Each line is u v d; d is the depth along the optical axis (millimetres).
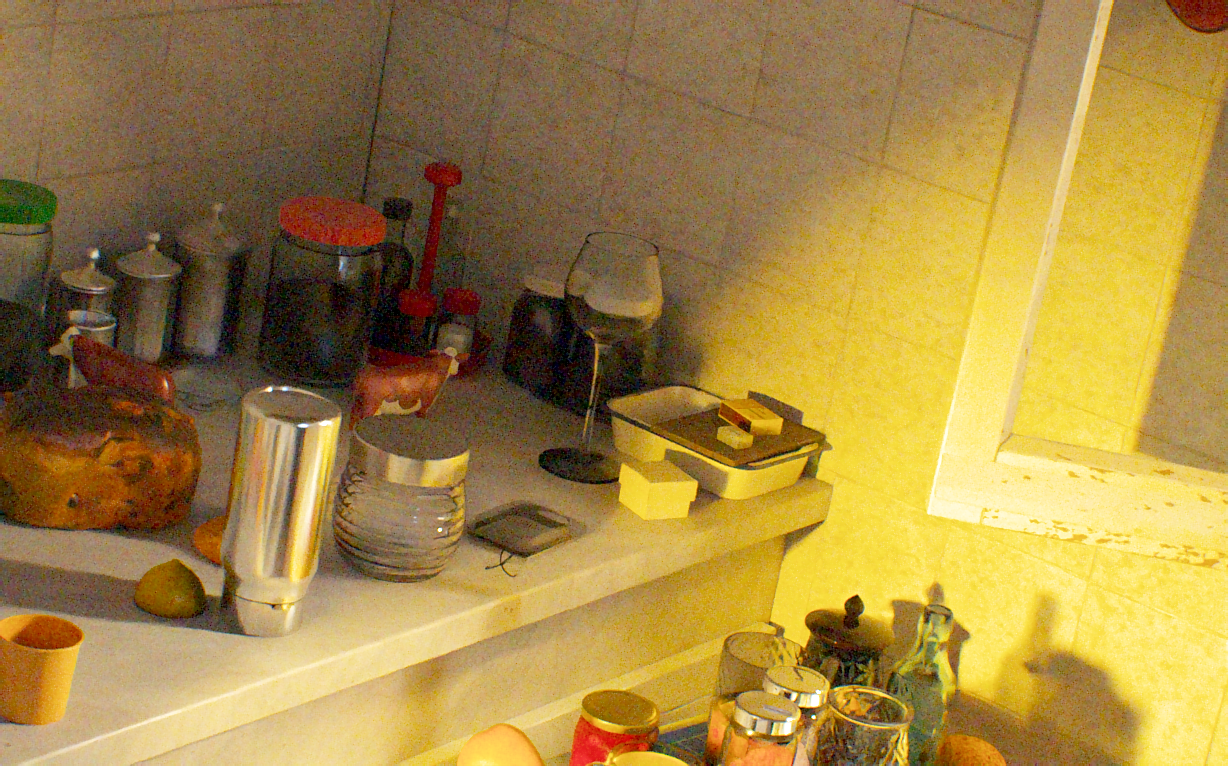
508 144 3096
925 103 2794
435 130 3151
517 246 3111
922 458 2858
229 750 2366
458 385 3008
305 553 2354
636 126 2995
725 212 2948
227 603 2375
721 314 2971
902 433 2867
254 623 2367
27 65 2772
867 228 2855
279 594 2361
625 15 2981
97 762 2174
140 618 2366
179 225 3010
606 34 2999
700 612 2886
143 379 2680
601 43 3004
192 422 2568
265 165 3083
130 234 2958
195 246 2913
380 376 2784
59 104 2821
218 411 2822
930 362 2836
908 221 2825
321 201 2946
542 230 3088
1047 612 2803
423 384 2820
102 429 2489
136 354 2898
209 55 2961
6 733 2147
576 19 3018
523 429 2922
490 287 3141
